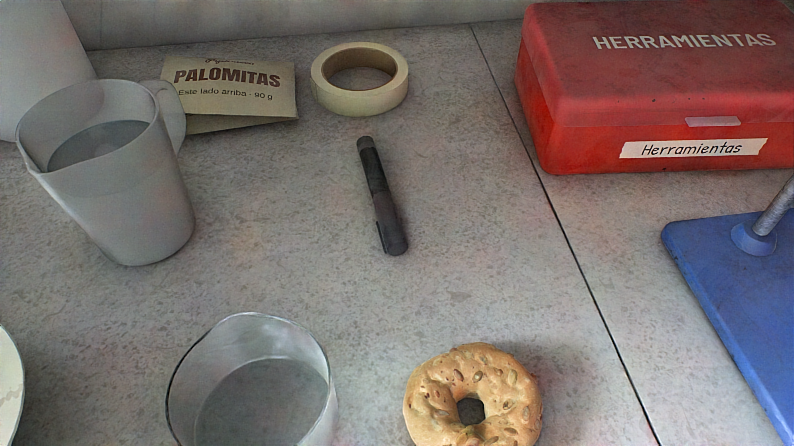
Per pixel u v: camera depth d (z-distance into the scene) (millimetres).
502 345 395
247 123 546
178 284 428
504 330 403
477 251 451
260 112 539
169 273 435
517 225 470
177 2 618
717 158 499
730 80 456
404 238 441
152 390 372
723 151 492
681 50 486
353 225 469
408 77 611
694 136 477
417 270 438
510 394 346
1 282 429
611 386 375
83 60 540
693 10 532
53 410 362
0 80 482
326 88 557
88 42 638
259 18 647
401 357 389
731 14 528
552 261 445
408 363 386
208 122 542
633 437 353
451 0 666
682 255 430
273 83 566
